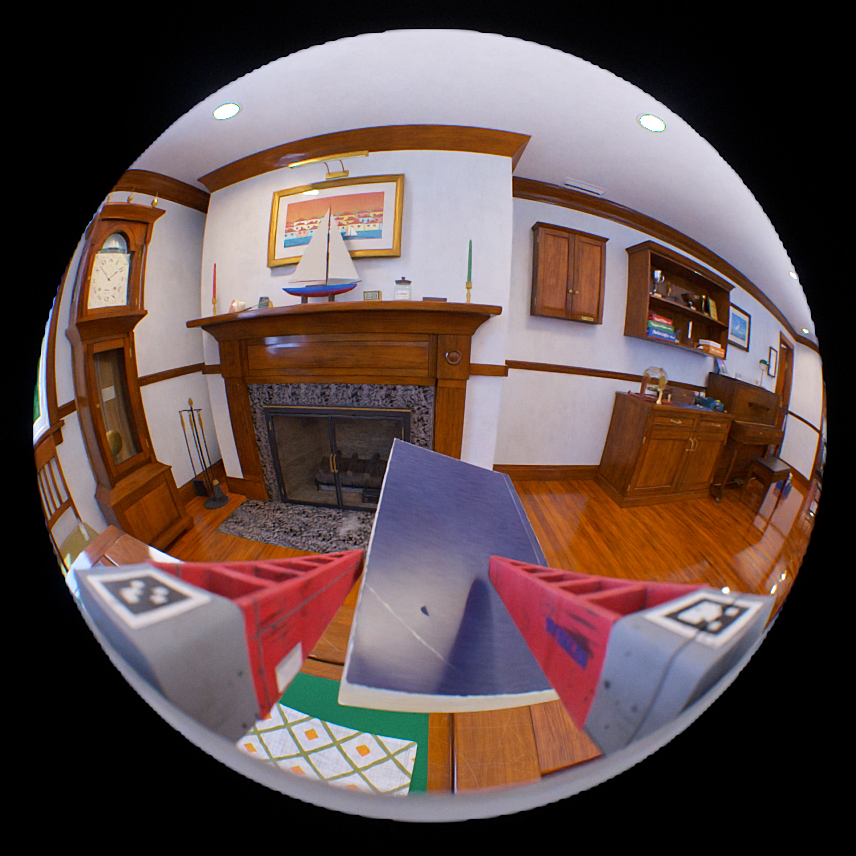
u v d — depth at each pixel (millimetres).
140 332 1060
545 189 1426
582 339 1850
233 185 1062
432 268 1291
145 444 1020
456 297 1340
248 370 1449
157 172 570
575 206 1488
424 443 1600
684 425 1560
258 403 1537
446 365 1408
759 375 1797
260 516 1571
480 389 1502
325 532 1515
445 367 1412
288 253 1234
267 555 1267
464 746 164
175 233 1095
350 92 604
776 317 1472
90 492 702
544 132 854
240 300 1335
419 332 1351
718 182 482
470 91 626
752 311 1559
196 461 1691
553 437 2118
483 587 116
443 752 157
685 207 1003
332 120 809
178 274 1265
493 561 114
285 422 1541
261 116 602
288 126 769
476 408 1538
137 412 958
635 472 1692
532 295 1737
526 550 152
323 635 299
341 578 85
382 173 1103
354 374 1455
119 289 697
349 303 1152
